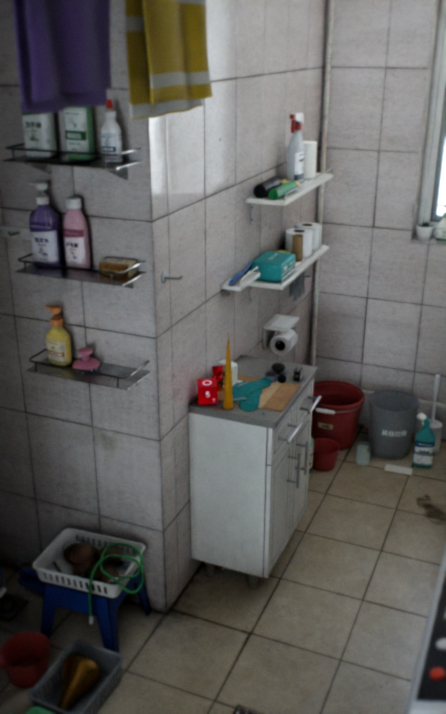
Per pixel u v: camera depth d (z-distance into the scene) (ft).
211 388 8.005
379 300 11.639
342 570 9.158
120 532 8.267
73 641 7.679
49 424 8.078
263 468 8.019
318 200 11.425
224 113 7.776
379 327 11.802
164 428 7.632
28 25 3.710
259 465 8.025
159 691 7.469
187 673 7.680
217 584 8.924
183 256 7.408
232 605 8.595
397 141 10.671
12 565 9.181
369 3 10.156
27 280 7.473
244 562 8.604
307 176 9.727
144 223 6.729
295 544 9.623
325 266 11.771
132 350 7.297
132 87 4.848
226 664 7.790
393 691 7.472
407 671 7.706
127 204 6.724
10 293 7.618
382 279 11.496
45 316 7.553
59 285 7.344
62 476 8.292
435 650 3.600
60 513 8.520
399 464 11.415
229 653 7.928
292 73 9.520
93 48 4.241
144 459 7.747
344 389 12.149
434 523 10.033
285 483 8.627
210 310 8.261
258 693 7.447
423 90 10.295
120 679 7.608
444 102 10.615
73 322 7.446
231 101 7.893
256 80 8.441
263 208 9.315
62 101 4.194
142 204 6.666
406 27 10.089
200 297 7.952
